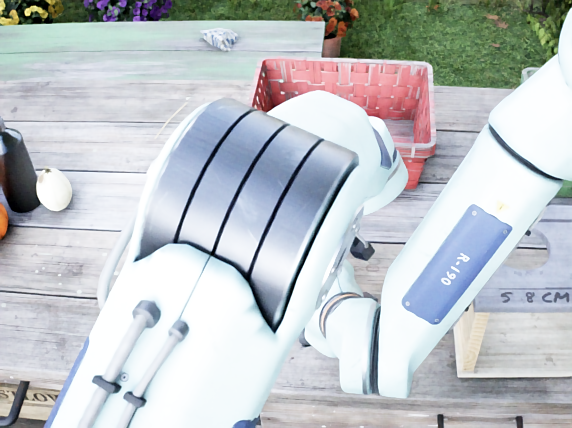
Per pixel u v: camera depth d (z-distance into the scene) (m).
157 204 0.330
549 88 0.499
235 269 0.323
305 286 0.327
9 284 1.119
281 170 0.328
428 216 0.604
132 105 1.426
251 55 2.230
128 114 1.406
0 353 1.028
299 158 0.333
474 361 0.949
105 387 0.308
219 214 0.324
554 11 2.575
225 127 0.339
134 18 2.713
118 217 1.212
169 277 0.324
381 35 3.011
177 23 2.387
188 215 0.327
